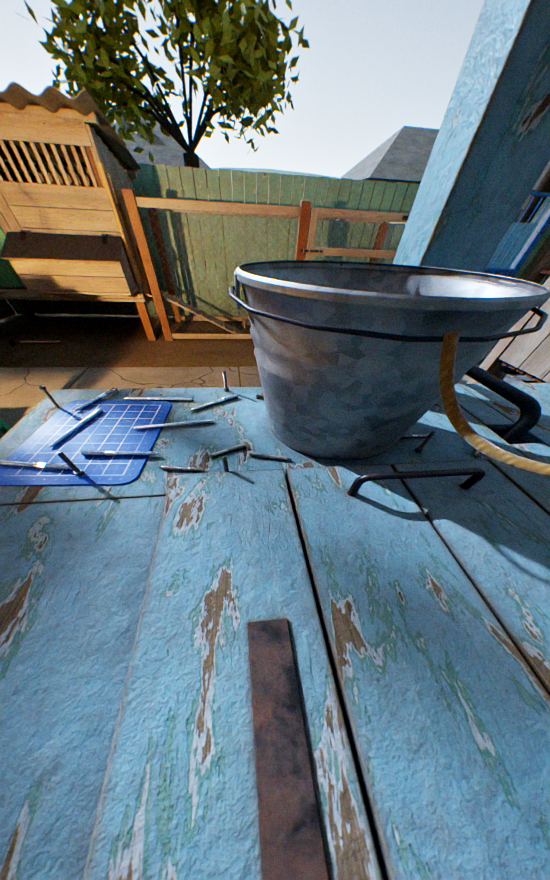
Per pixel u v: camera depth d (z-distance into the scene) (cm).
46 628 21.8
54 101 150.2
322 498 31.1
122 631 21.9
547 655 20.1
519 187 32.2
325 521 28.6
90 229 199.2
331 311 20.4
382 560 25.5
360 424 31.1
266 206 201.4
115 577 25.2
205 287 321.0
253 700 17.4
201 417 46.7
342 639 20.4
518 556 26.4
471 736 16.7
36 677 19.5
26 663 20.1
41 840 14.4
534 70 25.4
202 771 15.2
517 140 29.0
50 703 18.5
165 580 23.2
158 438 41.6
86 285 203.9
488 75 26.5
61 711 18.2
